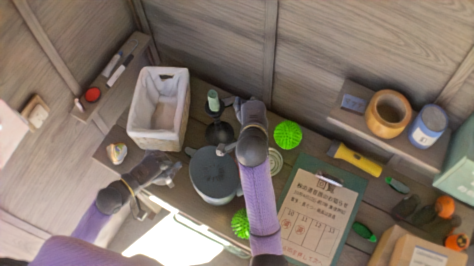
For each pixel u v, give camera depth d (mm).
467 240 960
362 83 929
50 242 673
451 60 698
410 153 833
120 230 1802
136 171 974
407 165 1129
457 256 820
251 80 1200
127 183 944
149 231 1797
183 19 1101
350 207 1099
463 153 721
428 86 797
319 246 1053
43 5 832
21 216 1070
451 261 816
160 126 1242
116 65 1178
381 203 1105
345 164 1168
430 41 688
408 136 849
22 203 1057
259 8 895
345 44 844
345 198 1112
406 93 867
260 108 931
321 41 878
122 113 1284
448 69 722
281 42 968
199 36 1133
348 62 897
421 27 674
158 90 1249
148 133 1084
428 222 1066
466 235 1033
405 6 658
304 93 1110
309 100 1125
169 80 1216
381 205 1102
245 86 1247
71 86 1066
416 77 798
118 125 1272
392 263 875
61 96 1051
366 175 1148
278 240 857
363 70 890
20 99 901
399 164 1149
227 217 1112
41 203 1159
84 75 1120
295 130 1138
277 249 855
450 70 721
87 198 1428
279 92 1174
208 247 1753
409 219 1076
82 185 1364
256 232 856
